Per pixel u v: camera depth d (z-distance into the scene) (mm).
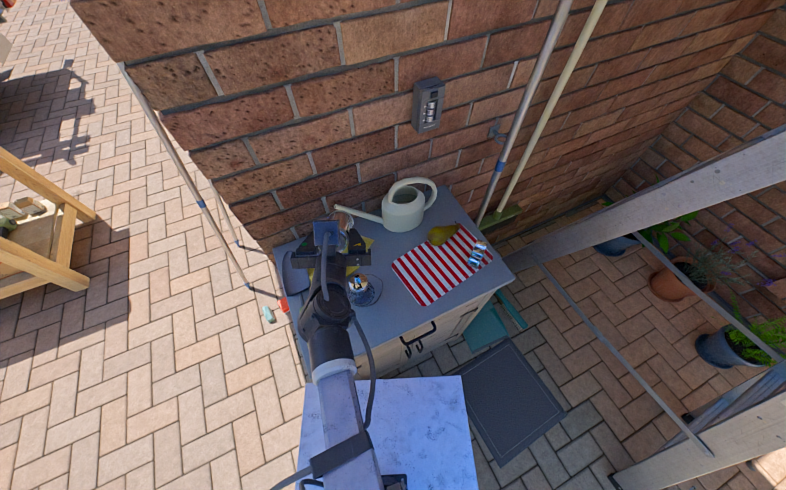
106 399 1445
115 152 2402
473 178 1139
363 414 693
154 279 1789
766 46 1203
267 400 1440
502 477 1278
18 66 3118
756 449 727
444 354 1550
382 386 724
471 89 783
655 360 1529
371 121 719
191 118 540
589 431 1369
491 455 1320
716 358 1467
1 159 1552
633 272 1800
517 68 793
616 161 1669
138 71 458
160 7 412
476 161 1066
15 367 1525
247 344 1581
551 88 924
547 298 1715
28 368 1522
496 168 907
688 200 669
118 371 1513
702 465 868
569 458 1312
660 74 1138
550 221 2007
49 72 3056
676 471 956
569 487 1259
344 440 314
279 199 789
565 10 557
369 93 660
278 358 1542
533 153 1193
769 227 1389
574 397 1440
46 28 3589
